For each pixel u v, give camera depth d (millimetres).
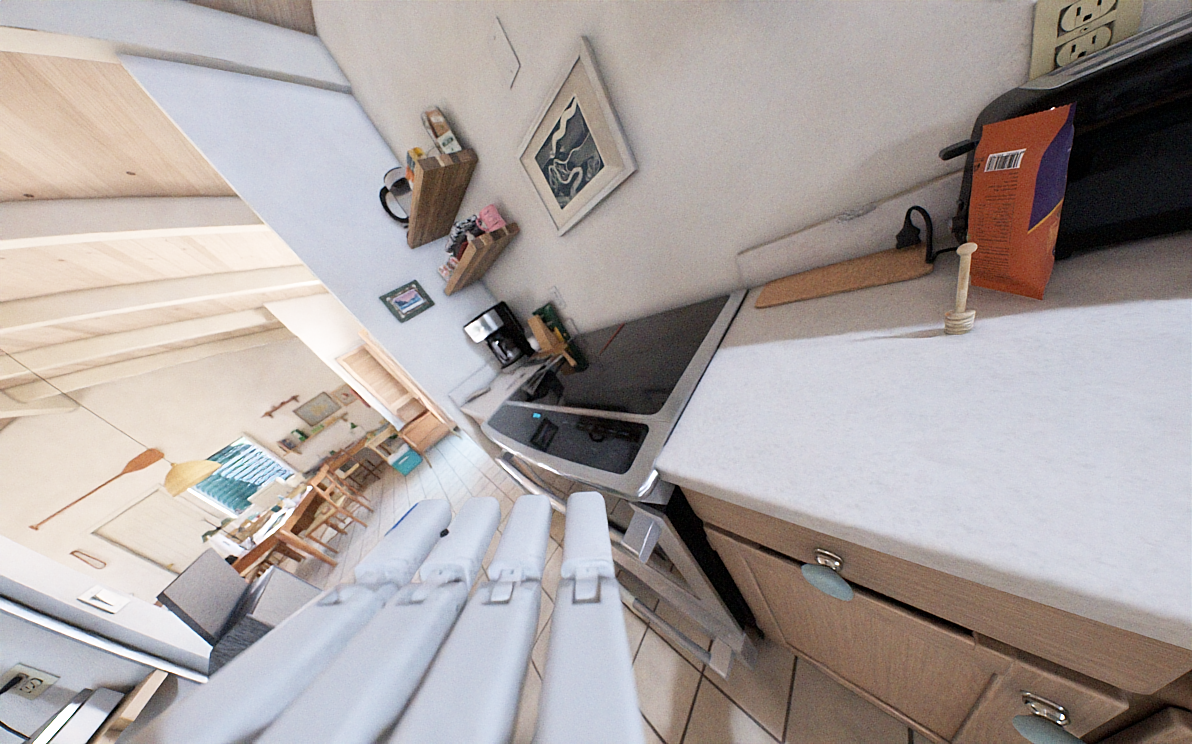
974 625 221
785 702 637
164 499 3698
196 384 3912
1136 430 165
